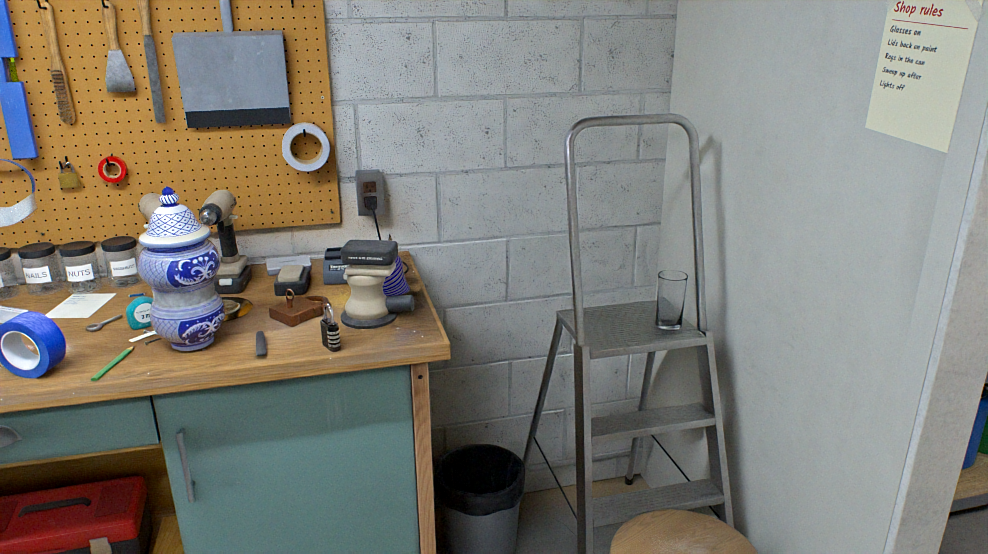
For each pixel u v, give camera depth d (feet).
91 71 5.679
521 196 7.017
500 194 6.958
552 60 6.633
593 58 6.722
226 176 6.206
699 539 5.403
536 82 6.667
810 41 5.041
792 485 5.726
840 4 4.726
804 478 5.570
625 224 7.393
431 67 6.390
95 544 6.035
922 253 4.278
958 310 4.137
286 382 5.107
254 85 5.897
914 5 4.150
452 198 6.854
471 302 7.270
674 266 7.291
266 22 5.870
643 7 6.671
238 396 5.055
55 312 5.597
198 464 5.157
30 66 5.562
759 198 5.799
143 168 6.019
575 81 6.754
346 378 5.211
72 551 6.019
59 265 6.186
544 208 7.119
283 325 5.386
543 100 6.741
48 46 5.482
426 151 6.636
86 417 4.838
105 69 5.698
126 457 6.862
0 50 5.367
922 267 4.288
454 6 6.257
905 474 4.565
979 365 4.337
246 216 6.363
